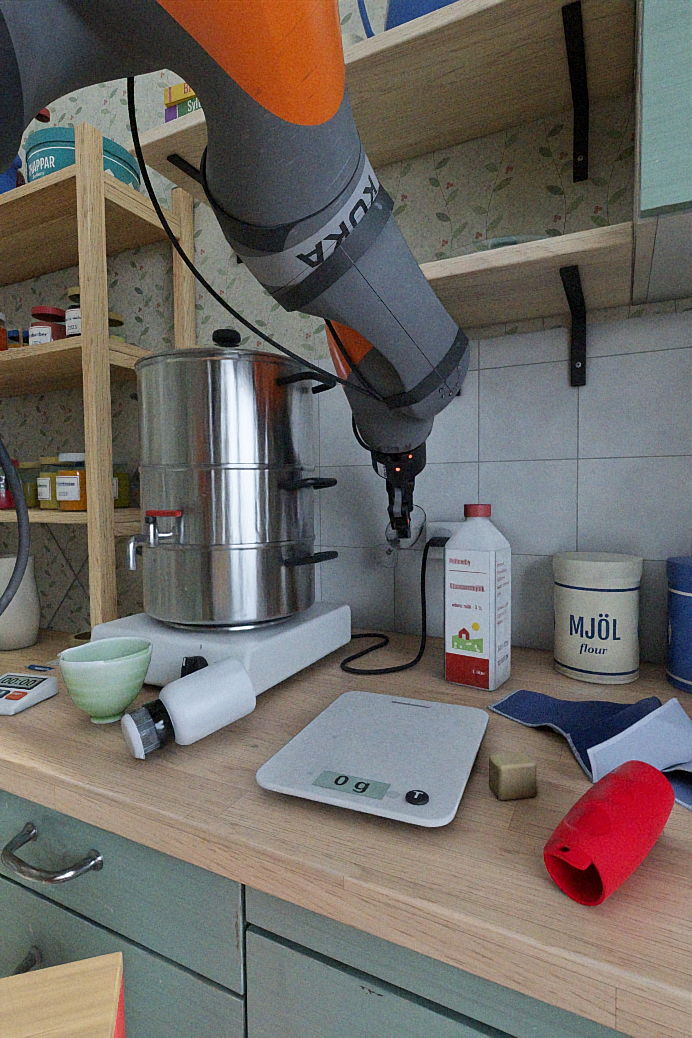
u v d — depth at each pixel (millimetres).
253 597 706
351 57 721
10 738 575
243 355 687
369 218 444
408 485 764
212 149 388
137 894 516
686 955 302
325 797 429
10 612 1225
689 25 505
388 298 490
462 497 915
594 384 817
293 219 414
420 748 506
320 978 427
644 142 525
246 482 697
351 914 365
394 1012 399
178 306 1137
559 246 618
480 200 890
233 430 689
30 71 271
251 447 698
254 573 706
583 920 327
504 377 875
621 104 794
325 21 323
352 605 1017
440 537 897
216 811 441
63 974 376
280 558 726
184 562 698
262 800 456
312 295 471
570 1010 305
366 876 365
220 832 415
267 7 292
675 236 576
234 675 569
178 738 538
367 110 814
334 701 619
